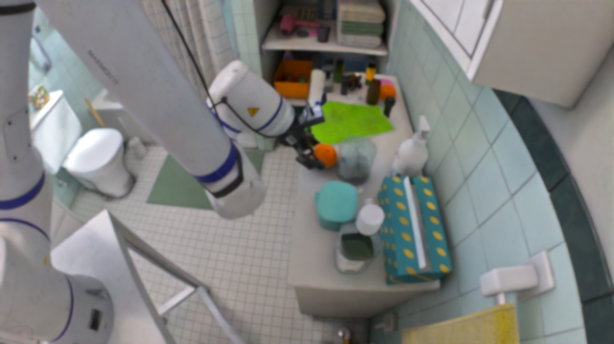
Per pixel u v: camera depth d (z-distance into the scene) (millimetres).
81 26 151
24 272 234
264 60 1380
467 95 485
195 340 1078
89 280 416
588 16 125
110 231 537
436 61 644
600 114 167
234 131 504
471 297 399
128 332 395
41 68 1127
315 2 1659
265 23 1301
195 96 300
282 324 1153
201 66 1325
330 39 1287
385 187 564
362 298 660
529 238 279
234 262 1354
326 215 537
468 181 475
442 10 270
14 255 228
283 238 1448
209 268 1327
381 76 988
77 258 482
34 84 1096
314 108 577
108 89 219
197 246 1405
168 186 1658
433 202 531
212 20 1096
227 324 1029
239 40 1194
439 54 621
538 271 237
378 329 987
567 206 212
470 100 473
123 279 466
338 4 1183
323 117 561
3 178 243
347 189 574
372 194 646
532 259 254
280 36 1316
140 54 207
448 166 572
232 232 1467
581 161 200
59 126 1242
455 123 543
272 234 1463
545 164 259
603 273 140
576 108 205
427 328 401
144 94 234
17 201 271
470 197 463
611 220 147
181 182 1679
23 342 634
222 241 1430
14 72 197
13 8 145
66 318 294
